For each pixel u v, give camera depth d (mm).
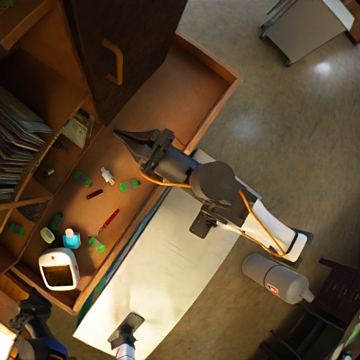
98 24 228
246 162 1708
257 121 1739
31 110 403
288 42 1586
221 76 855
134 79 582
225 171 324
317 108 1905
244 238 1697
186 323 1594
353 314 1102
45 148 413
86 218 747
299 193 1819
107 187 764
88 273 742
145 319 783
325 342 1102
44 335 348
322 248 1893
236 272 1682
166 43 570
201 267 831
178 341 1578
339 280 1490
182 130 820
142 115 792
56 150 692
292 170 1804
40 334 348
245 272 1640
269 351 1576
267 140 1754
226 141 1677
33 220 664
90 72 321
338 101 2000
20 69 396
